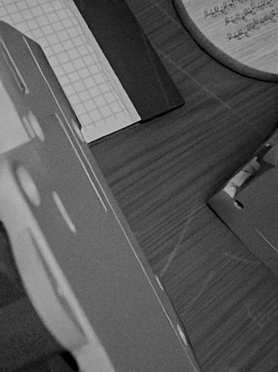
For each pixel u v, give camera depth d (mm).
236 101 295
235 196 250
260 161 278
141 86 277
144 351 80
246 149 287
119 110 270
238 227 264
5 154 66
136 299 93
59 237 66
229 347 253
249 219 254
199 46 299
